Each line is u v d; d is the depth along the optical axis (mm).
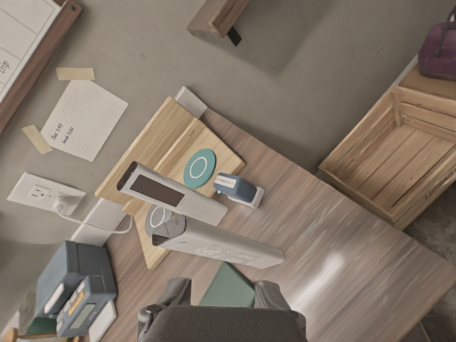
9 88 364
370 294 230
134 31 422
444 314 704
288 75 653
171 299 104
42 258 551
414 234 823
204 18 418
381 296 224
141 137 472
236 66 559
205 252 214
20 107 394
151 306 94
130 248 520
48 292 456
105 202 545
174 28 452
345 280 247
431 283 207
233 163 399
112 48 418
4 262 510
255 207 347
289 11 557
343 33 679
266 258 266
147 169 276
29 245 520
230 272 325
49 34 356
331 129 889
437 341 691
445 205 803
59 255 497
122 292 474
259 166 384
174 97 520
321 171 910
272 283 128
